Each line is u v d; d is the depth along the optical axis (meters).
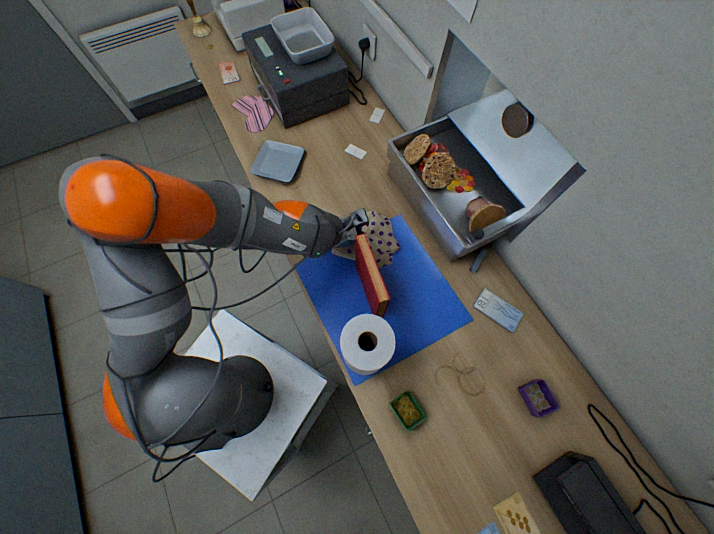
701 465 0.717
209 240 0.592
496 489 0.809
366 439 1.660
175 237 0.514
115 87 2.226
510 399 0.887
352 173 1.173
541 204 0.801
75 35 1.902
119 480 1.595
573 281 0.818
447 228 0.935
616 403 0.871
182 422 0.604
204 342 1.075
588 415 0.872
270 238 0.687
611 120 0.572
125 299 0.524
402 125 1.254
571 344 0.930
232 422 0.841
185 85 2.436
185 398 0.611
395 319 0.970
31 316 1.723
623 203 0.618
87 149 2.373
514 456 0.836
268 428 0.978
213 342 1.075
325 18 1.458
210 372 0.659
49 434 1.514
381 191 1.144
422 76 1.005
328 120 1.269
